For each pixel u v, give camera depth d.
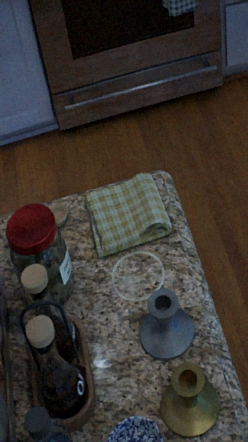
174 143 2.491
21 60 2.348
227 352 0.815
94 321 0.870
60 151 2.577
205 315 0.848
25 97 2.458
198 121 2.555
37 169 2.529
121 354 0.828
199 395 0.753
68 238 0.979
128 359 0.821
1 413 0.745
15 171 2.545
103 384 0.803
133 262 0.926
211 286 2.015
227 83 2.690
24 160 2.580
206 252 2.109
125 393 0.789
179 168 2.394
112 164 2.472
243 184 2.283
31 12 2.256
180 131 2.533
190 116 2.584
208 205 2.245
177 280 0.891
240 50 2.513
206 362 0.798
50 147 2.605
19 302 0.913
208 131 2.505
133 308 0.873
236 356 1.835
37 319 0.692
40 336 0.677
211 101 2.626
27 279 0.732
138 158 2.469
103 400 0.788
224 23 2.439
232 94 2.635
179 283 0.887
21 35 2.272
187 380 0.743
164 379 0.793
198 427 0.735
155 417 0.761
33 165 2.550
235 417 0.742
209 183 2.316
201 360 0.802
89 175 2.453
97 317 0.873
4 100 2.446
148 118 2.620
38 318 0.693
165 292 0.803
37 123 2.541
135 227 0.946
